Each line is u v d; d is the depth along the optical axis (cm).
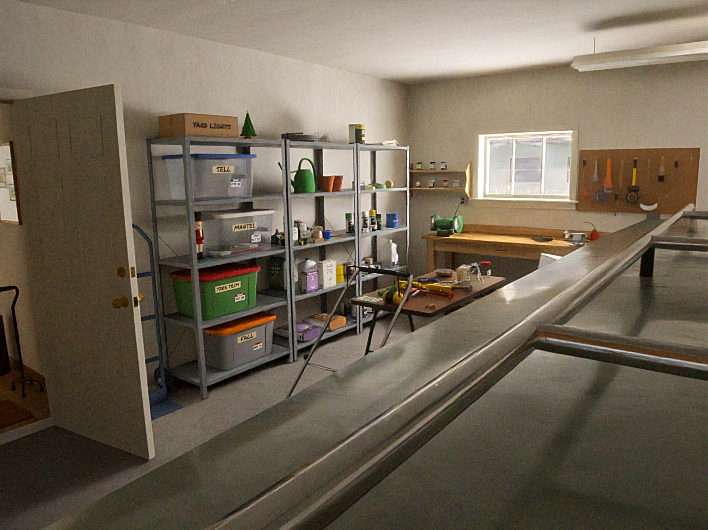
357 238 490.7
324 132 510.1
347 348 467.4
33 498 249.8
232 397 367.8
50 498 250.1
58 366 310.2
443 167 599.8
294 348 434.6
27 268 374.2
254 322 399.7
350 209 555.2
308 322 492.4
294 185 440.4
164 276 382.6
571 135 529.6
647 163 478.5
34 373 394.9
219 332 376.3
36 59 297.6
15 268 389.4
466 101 580.5
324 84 503.3
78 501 248.2
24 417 335.0
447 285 367.0
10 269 396.5
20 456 288.5
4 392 376.4
